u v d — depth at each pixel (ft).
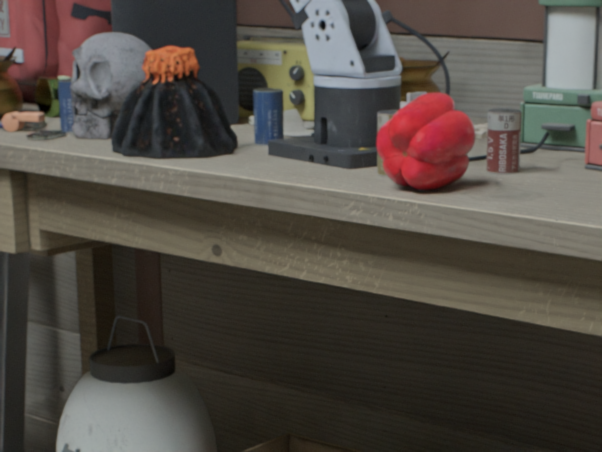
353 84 4.889
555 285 4.128
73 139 5.511
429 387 6.858
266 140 5.350
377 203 4.324
